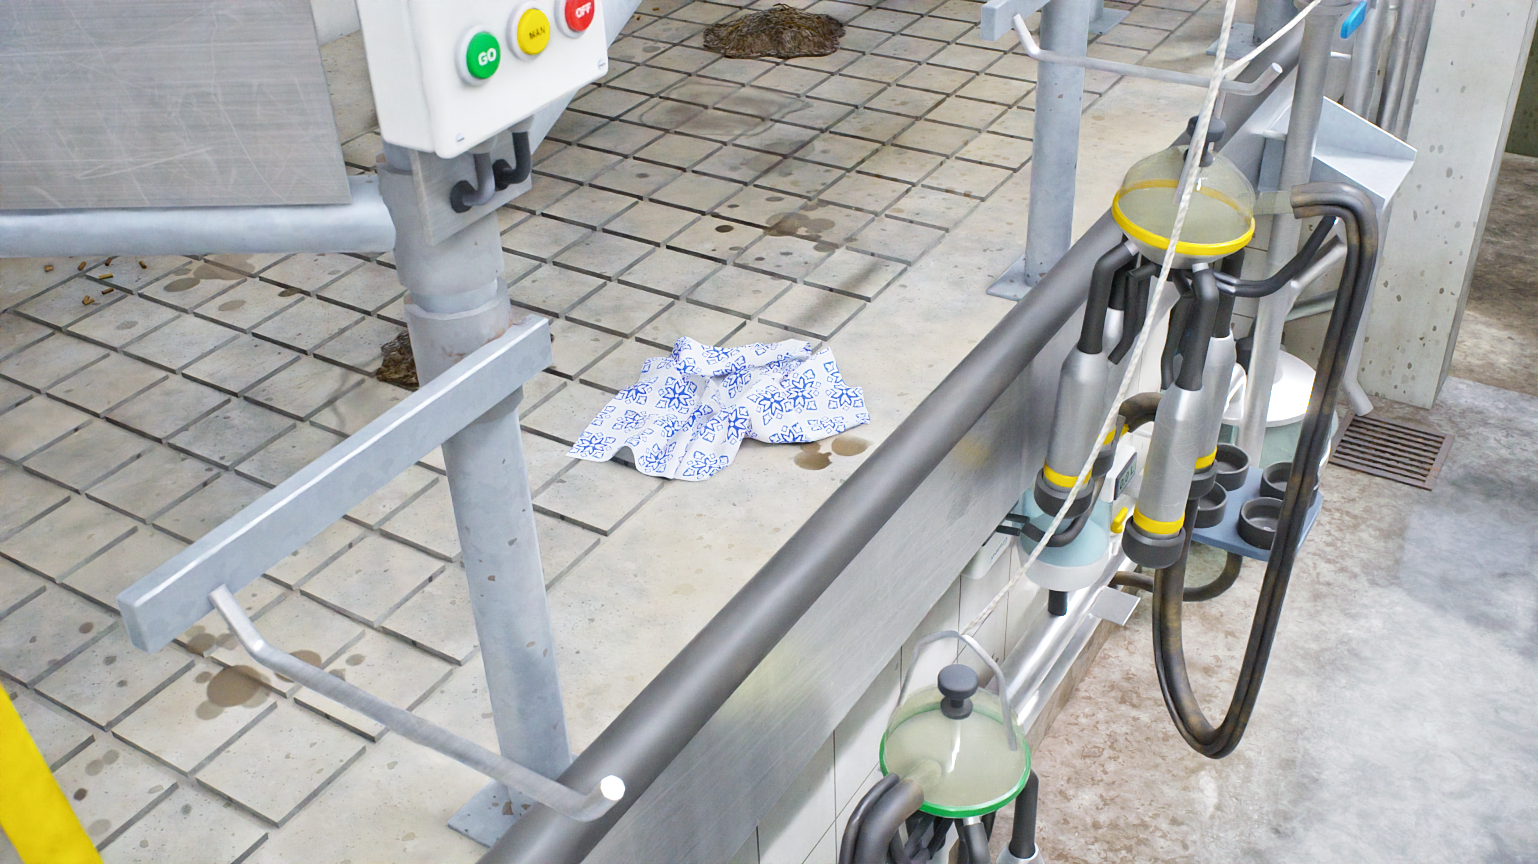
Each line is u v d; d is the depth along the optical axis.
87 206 0.797
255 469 1.458
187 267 1.821
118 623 1.286
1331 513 2.716
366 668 1.217
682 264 1.777
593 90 2.261
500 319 0.844
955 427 1.308
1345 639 2.441
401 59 0.688
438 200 0.771
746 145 2.059
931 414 1.301
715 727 1.081
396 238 0.810
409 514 1.388
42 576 1.343
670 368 1.529
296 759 1.136
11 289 1.791
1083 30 1.518
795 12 2.412
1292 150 1.972
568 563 1.319
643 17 2.518
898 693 1.713
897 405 1.507
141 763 1.139
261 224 0.810
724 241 1.822
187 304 1.743
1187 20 2.421
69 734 1.168
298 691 1.208
